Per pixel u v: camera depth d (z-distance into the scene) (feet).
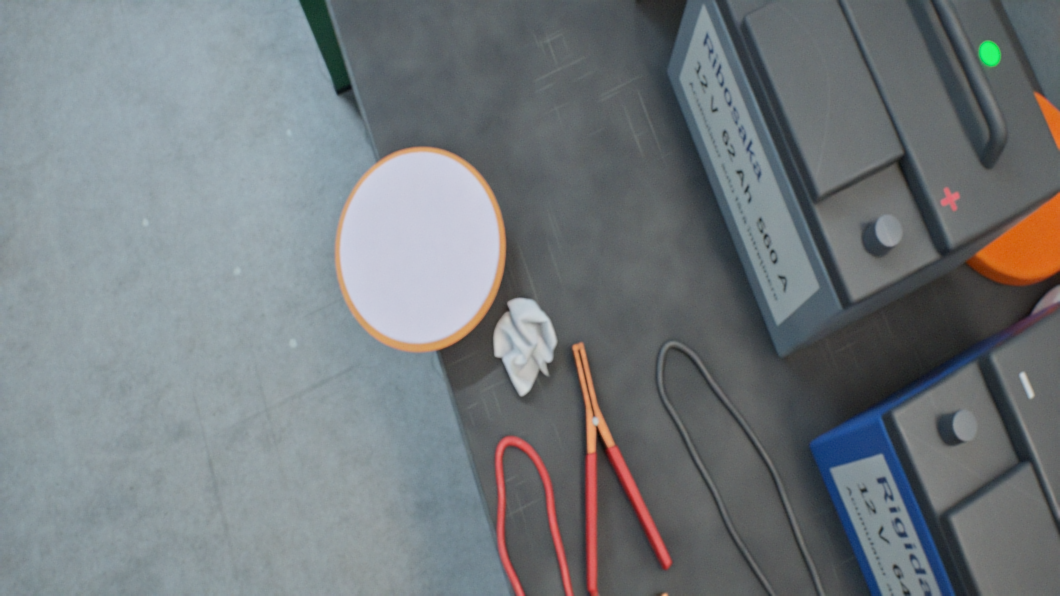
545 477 2.334
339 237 2.383
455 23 2.629
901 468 1.859
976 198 1.839
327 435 4.431
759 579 2.277
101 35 4.909
